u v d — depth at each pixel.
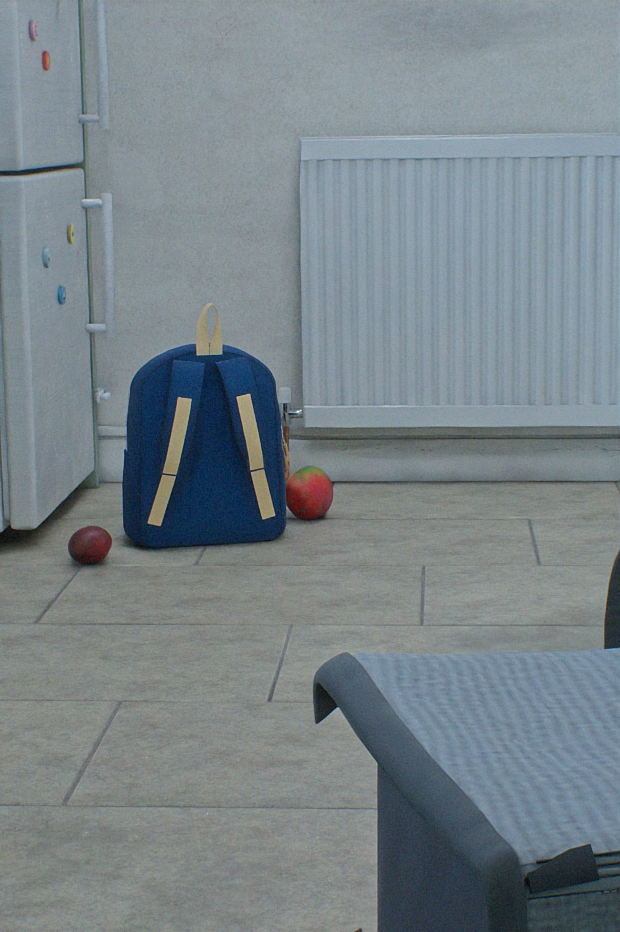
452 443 4.092
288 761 2.325
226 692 2.611
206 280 4.081
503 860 0.737
